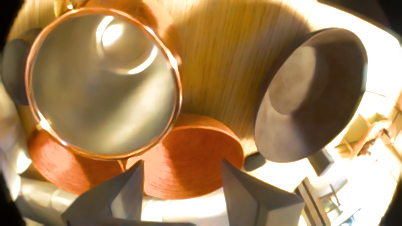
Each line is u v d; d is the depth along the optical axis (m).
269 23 0.161
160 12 0.080
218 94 0.201
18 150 0.141
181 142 0.221
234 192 0.110
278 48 0.179
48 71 0.089
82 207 0.062
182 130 0.210
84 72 0.136
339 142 1.984
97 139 0.109
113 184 0.091
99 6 0.052
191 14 0.145
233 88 0.200
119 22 0.134
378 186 1.515
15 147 0.135
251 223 0.082
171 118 0.088
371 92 1.554
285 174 0.353
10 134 0.125
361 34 0.181
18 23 0.095
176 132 0.210
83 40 0.127
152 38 0.064
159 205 0.233
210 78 0.187
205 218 0.251
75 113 0.113
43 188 0.188
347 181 3.531
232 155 0.208
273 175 0.340
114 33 0.139
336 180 3.067
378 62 1.288
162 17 0.079
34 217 0.195
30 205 0.176
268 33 0.168
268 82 0.143
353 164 1.818
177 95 0.081
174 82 0.077
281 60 0.137
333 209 2.512
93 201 0.069
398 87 1.750
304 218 0.387
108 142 0.110
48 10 0.104
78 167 0.198
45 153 0.161
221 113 0.217
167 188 0.219
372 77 1.402
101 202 0.070
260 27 0.163
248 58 0.181
